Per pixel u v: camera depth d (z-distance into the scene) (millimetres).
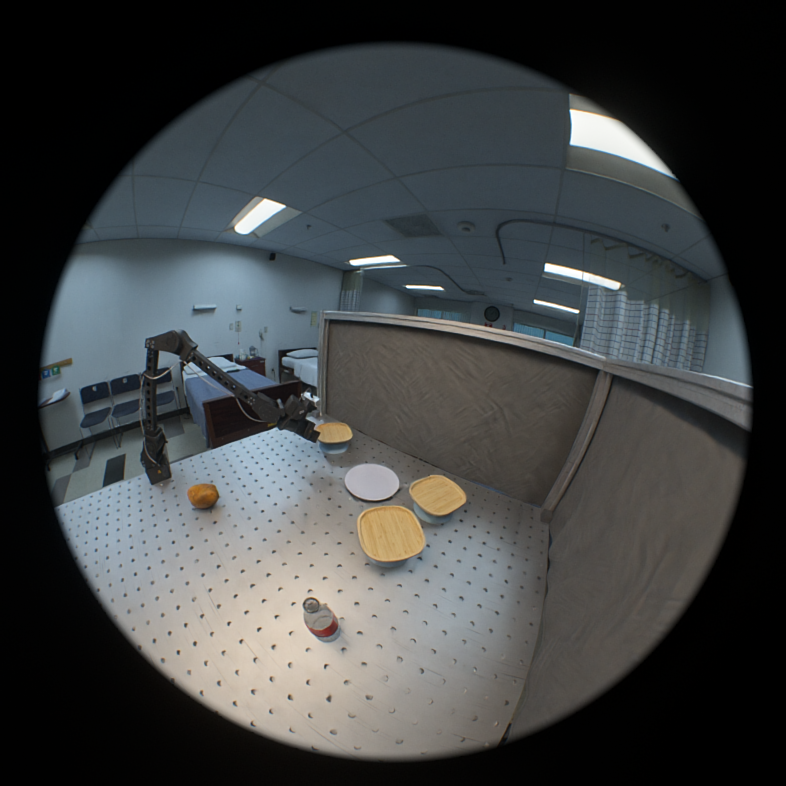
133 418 1666
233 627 212
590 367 513
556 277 2430
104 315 979
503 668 192
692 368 739
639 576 120
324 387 1203
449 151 769
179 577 248
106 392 1209
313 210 1680
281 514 554
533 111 278
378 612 338
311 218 1879
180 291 1898
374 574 433
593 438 510
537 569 431
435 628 305
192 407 1540
